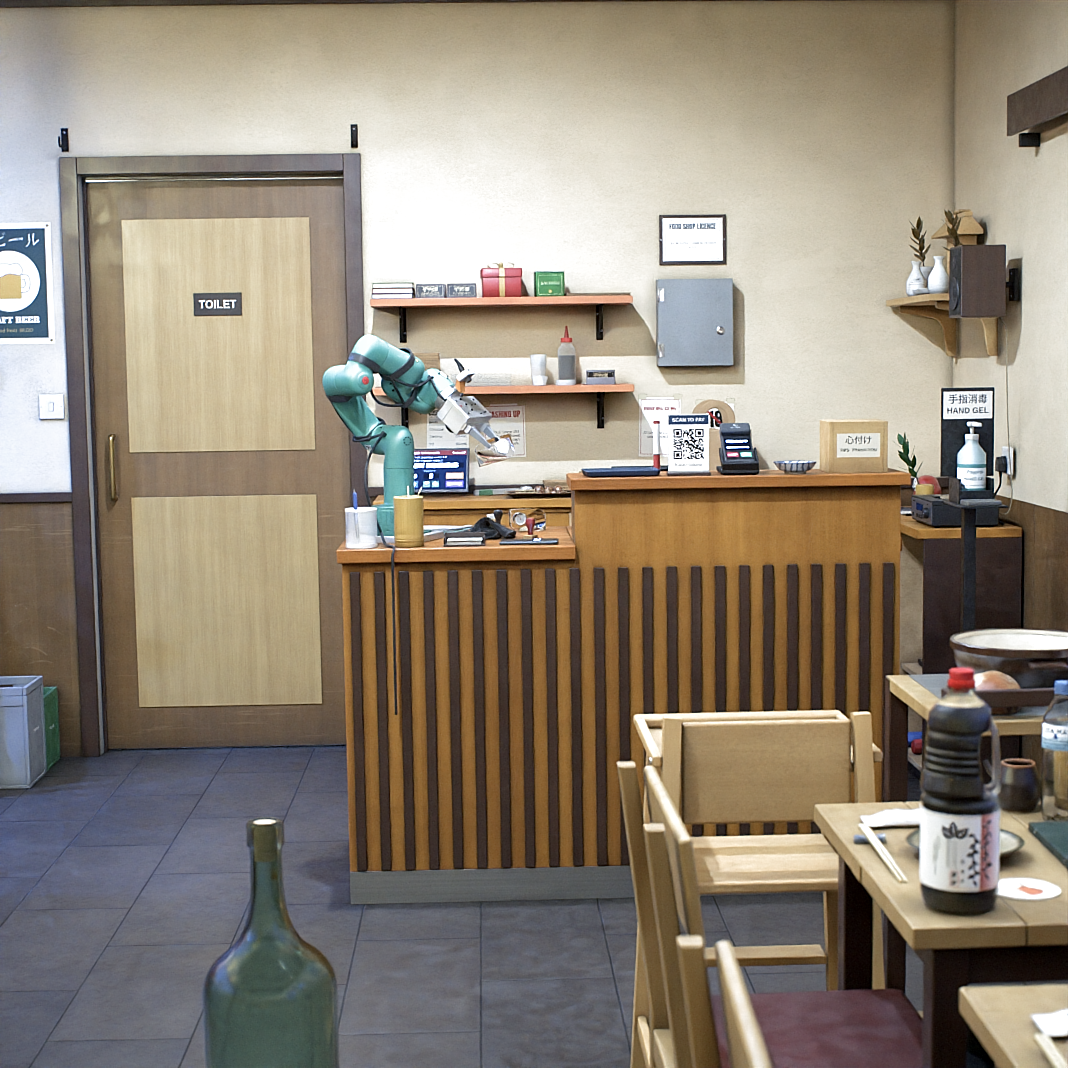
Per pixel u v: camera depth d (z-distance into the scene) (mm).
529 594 4458
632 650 4493
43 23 6036
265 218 6202
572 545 4438
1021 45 5386
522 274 6177
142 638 6335
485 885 4538
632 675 4499
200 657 6349
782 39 6126
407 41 6084
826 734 2884
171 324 6228
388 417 6211
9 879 4786
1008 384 5594
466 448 6120
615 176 6154
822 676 4516
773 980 3929
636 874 2560
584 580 4471
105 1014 3775
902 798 3223
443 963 4074
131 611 6328
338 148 6112
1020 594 5465
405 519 4434
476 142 6126
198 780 5909
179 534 6303
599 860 4533
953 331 6158
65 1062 3515
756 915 4392
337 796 5666
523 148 6133
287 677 6367
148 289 6213
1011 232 5530
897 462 6288
